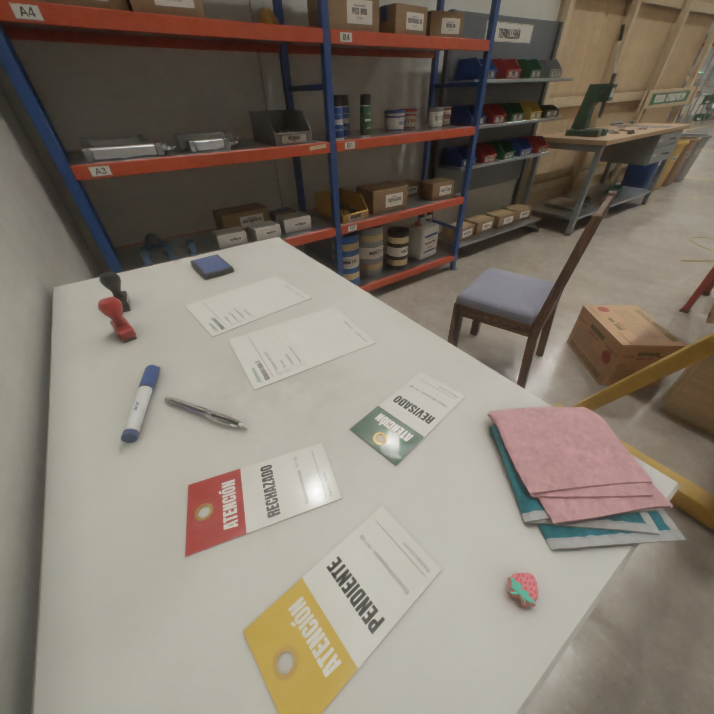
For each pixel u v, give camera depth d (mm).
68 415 444
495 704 227
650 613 1029
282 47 1874
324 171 2518
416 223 2729
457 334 1814
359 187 2336
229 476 365
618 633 993
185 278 777
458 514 328
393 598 274
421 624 261
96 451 398
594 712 872
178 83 1816
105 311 547
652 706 880
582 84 3815
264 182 2308
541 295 1641
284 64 1916
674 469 1407
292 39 1507
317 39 1562
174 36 1576
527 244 3491
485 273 1866
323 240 2803
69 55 1561
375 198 2250
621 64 4052
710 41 4814
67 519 334
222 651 252
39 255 821
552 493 326
